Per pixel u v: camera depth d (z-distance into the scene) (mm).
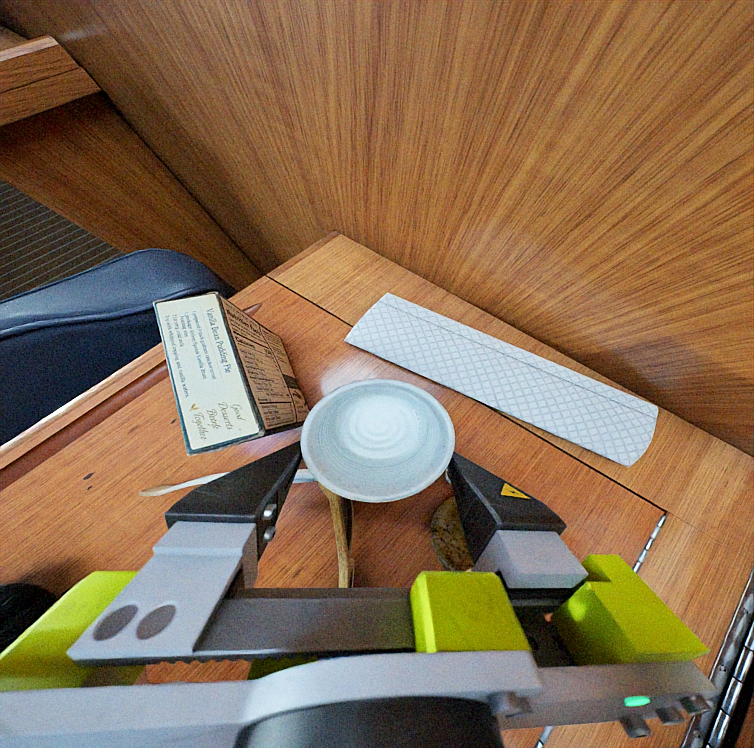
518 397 195
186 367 116
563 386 199
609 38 74
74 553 161
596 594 65
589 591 67
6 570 156
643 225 110
